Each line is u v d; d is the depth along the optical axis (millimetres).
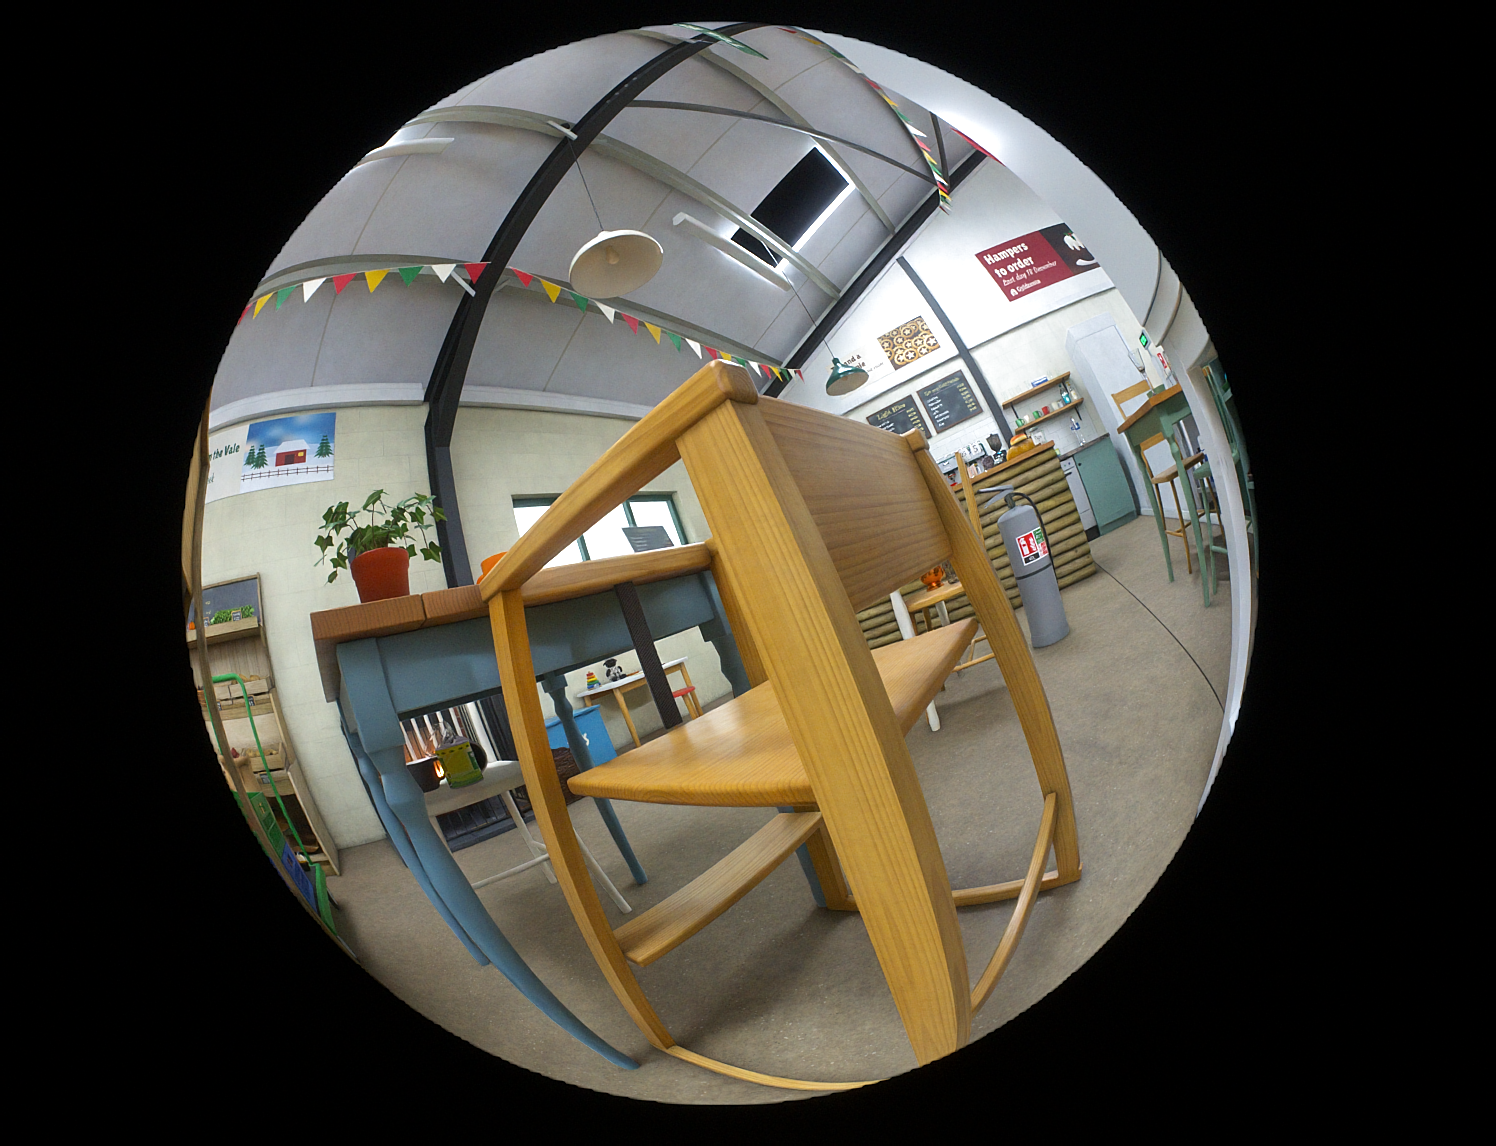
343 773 1743
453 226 2059
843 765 182
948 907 153
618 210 2833
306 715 1676
